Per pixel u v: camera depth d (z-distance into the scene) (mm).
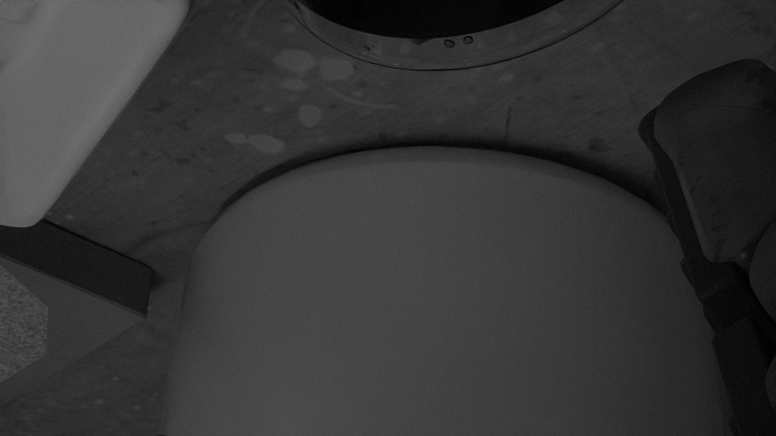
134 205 585
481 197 527
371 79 523
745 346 138
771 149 158
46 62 475
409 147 540
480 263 515
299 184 544
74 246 598
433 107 533
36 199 491
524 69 515
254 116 542
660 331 530
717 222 152
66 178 480
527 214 526
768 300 140
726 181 156
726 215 152
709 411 540
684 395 528
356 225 526
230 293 541
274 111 539
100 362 674
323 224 531
